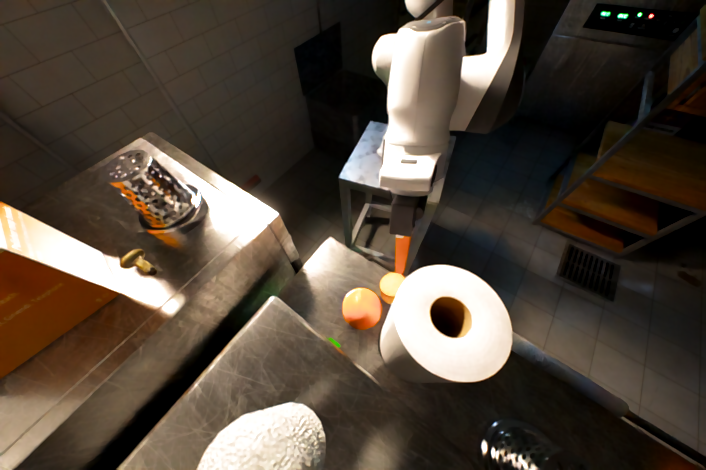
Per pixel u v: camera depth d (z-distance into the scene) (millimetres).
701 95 848
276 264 520
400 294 276
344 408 220
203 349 457
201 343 443
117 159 367
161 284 383
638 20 1348
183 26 1046
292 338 255
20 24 738
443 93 272
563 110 1815
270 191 1931
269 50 1407
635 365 1159
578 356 1194
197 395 234
